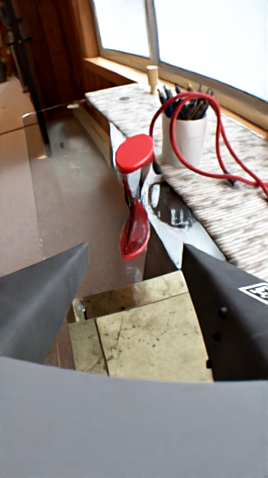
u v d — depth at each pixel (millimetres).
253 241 256
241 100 579
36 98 1745
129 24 1041
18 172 2079
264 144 384
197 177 371
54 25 2097
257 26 412
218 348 60
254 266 234
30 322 73
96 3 1309
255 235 261
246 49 486
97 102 730
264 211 281
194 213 320
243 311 53
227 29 518
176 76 837
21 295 82
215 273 82
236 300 60
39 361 78
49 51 2269
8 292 85
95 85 1710
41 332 80
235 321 53
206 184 353
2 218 1685
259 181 305
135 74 1064
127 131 543
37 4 1955
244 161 366
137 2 874
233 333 52
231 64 570
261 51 439
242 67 531
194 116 333
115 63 1338
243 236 267
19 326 67
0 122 3197
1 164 2270
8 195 1867
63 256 126
